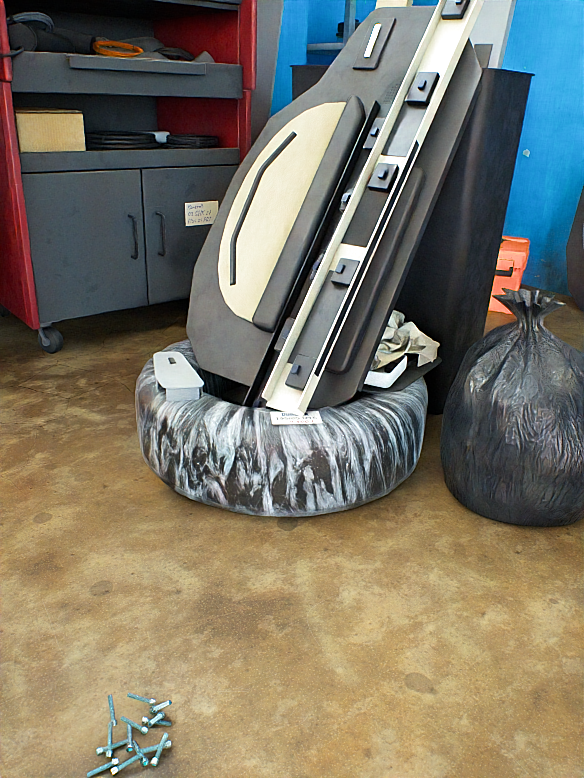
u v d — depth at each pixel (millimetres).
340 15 2924
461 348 1687
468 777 803
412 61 1396
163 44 2299
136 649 968
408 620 1042
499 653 986
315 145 1505
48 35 1832
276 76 2579
